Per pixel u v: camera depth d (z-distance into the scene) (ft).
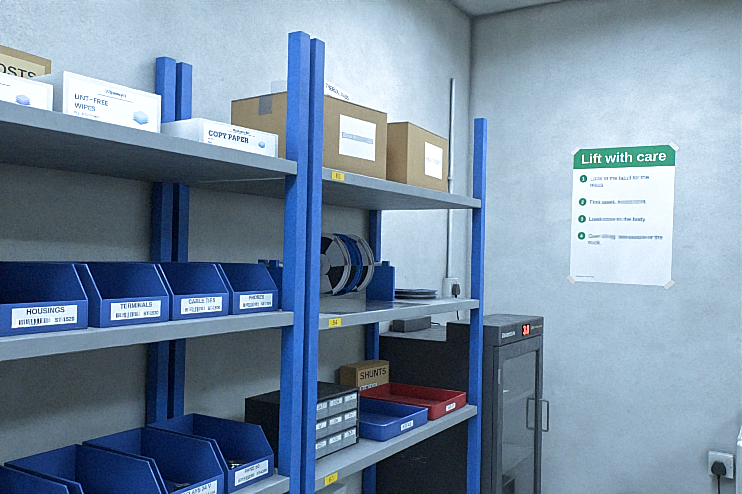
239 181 5.320
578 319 10.060
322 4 7.562
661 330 9.467
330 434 5.643
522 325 8.331
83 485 4.264
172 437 4.585
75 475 4.306
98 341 3.422
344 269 6.063
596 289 9.934
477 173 7.652
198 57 5.998
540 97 10.430
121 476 4.086
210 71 6.123
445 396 7.705
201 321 4.017
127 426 5.408
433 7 9.887
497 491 7.682
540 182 10.401
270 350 6.879
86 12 5.052
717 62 9.180
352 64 8.091
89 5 5.072
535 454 8.902
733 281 9.024
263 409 5.347
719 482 8.910
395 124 6.646
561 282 10.202
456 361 7.934
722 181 9.116
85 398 5.083
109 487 4.139
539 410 8.944
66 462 4.255
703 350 9.191
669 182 9.452
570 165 10.169
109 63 5.223
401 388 7.991
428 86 9.787
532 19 10.524
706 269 9.192
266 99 5.595
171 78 5.550
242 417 6.540
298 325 4.798
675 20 9.463
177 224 5.640
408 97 9.282
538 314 10.374
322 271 6.188
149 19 5.541
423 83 9.653
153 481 3.945
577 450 10.031
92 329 3.480
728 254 9.060
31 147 3.766
